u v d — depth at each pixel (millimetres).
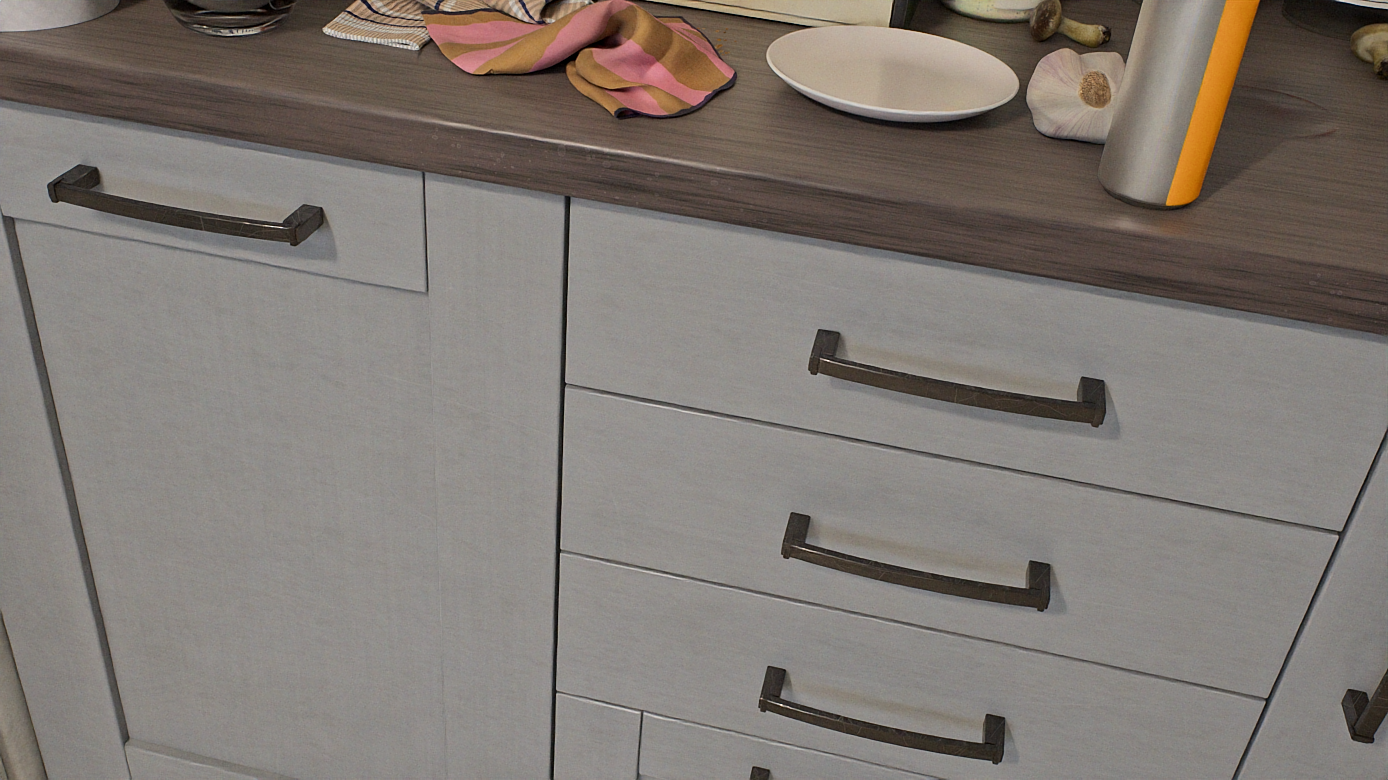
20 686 1174
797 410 835
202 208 856
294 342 910
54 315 946
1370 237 723
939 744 905
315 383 925
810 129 793
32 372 966
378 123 772
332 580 1024
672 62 821
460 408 894
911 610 898
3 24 821
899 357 798
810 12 953
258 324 909
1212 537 815
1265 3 1133
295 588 1039
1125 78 715
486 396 884
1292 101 913
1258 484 789
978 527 850
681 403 852
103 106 808
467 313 852
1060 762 940
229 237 863
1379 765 878
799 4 953
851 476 852
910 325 785
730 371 831
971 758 909
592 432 880
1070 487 819
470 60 828
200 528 1027
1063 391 786
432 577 999
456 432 906
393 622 1034
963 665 914
